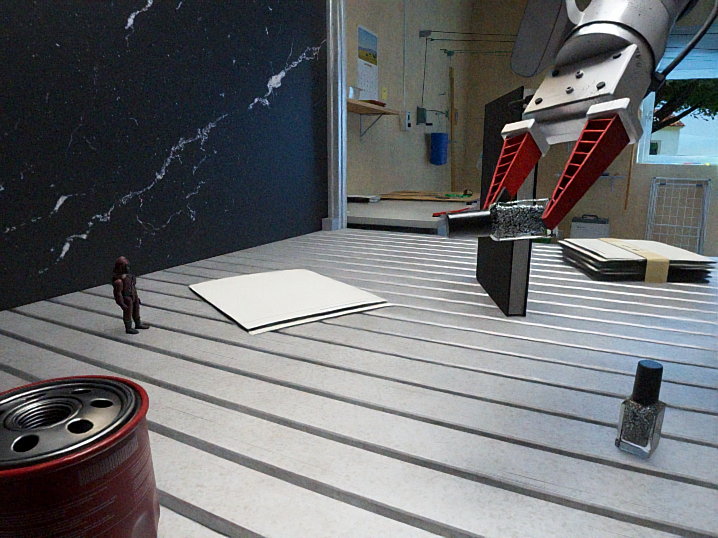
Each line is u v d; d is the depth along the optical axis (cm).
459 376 47.6
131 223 85.9
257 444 36.0
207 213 102.8
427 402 42.4
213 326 61.7
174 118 91.9
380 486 31.3
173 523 27.7
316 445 35.9
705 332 59.1
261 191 118.4
